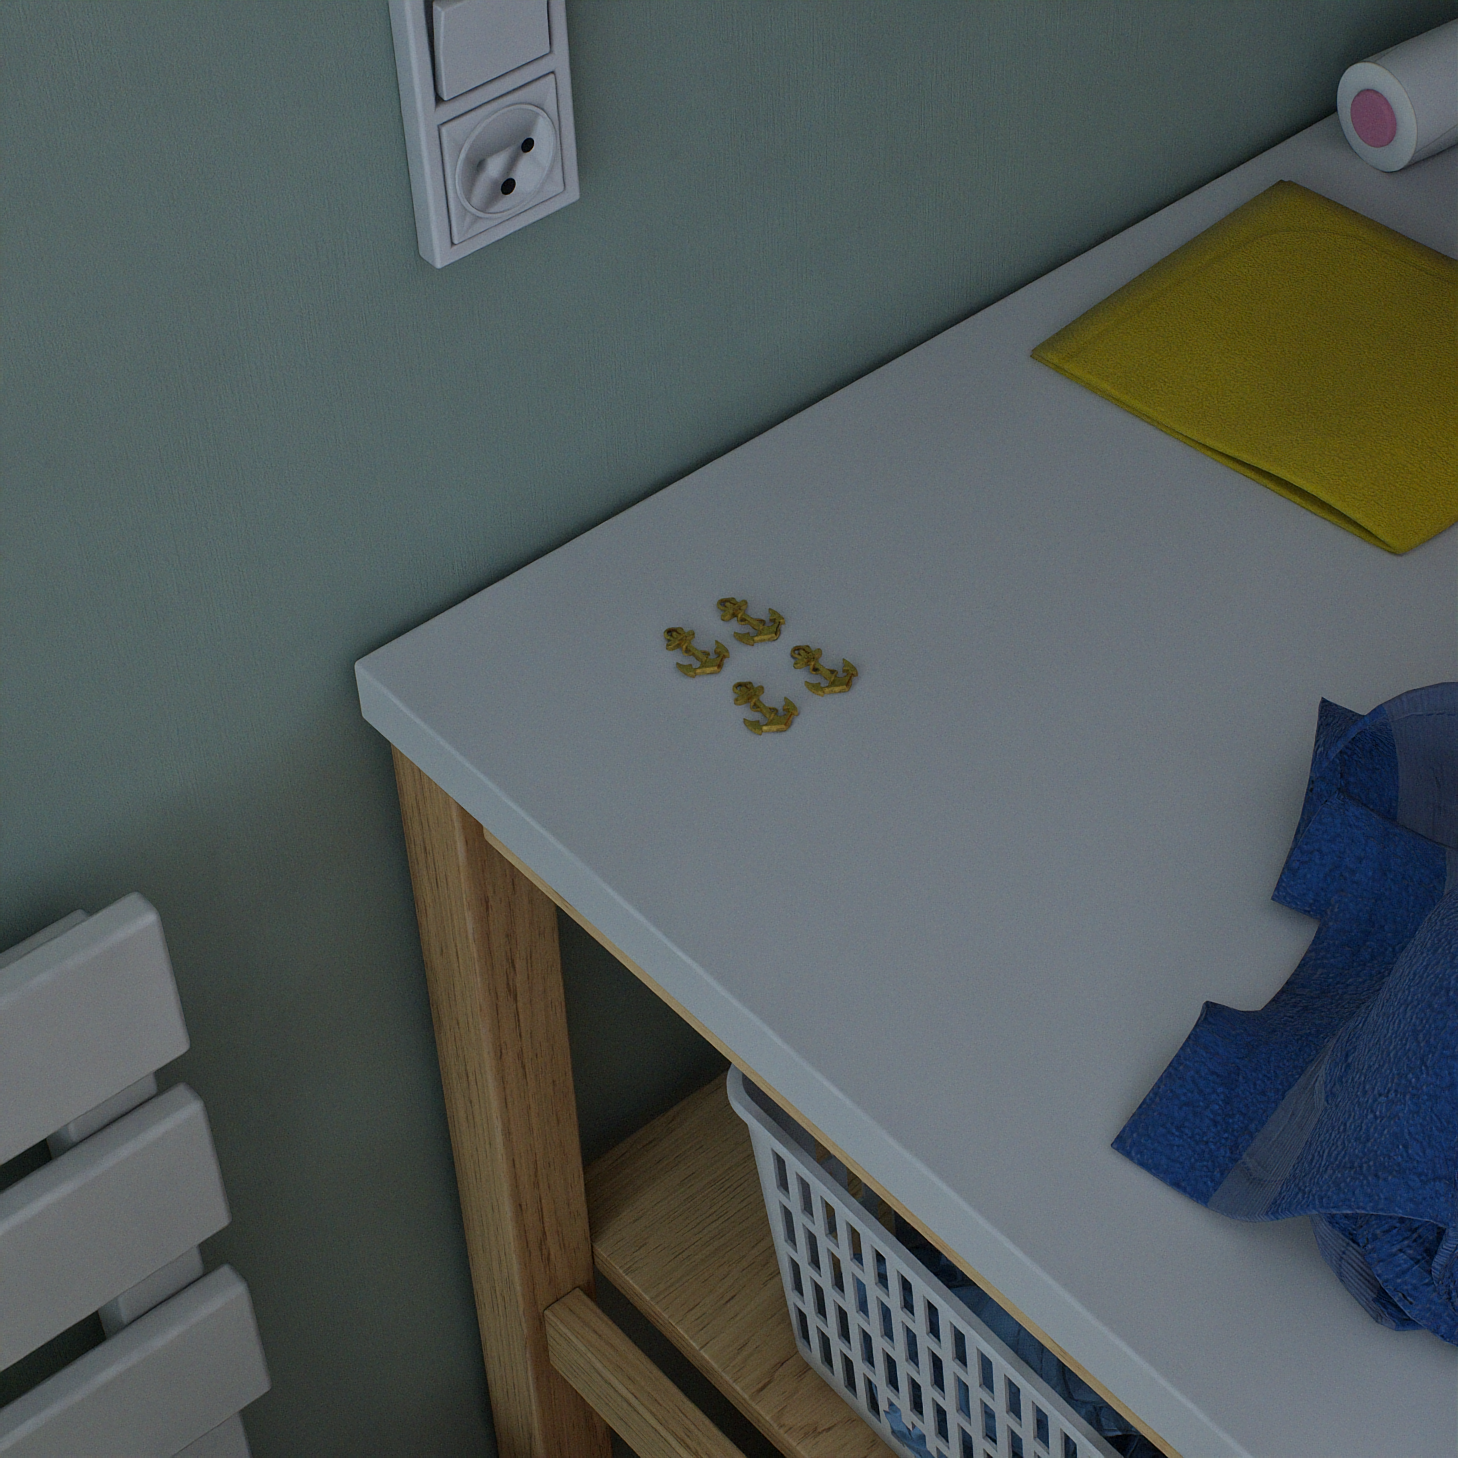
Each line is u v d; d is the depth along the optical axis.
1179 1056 1.015
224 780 1.190
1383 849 1.069
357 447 1.140
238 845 1.216
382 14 1.037
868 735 1.153
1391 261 1.345
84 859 1.162
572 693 1.174
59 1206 1.166
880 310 1.305
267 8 1.003
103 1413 1.256
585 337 1.191
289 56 1.020
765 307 1.254
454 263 1.123
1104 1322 0.964
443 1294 1.494
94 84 0.974
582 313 1.183
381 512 1.168
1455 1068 0.924
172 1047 1.160
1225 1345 0.956
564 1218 1.420
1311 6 1.396
